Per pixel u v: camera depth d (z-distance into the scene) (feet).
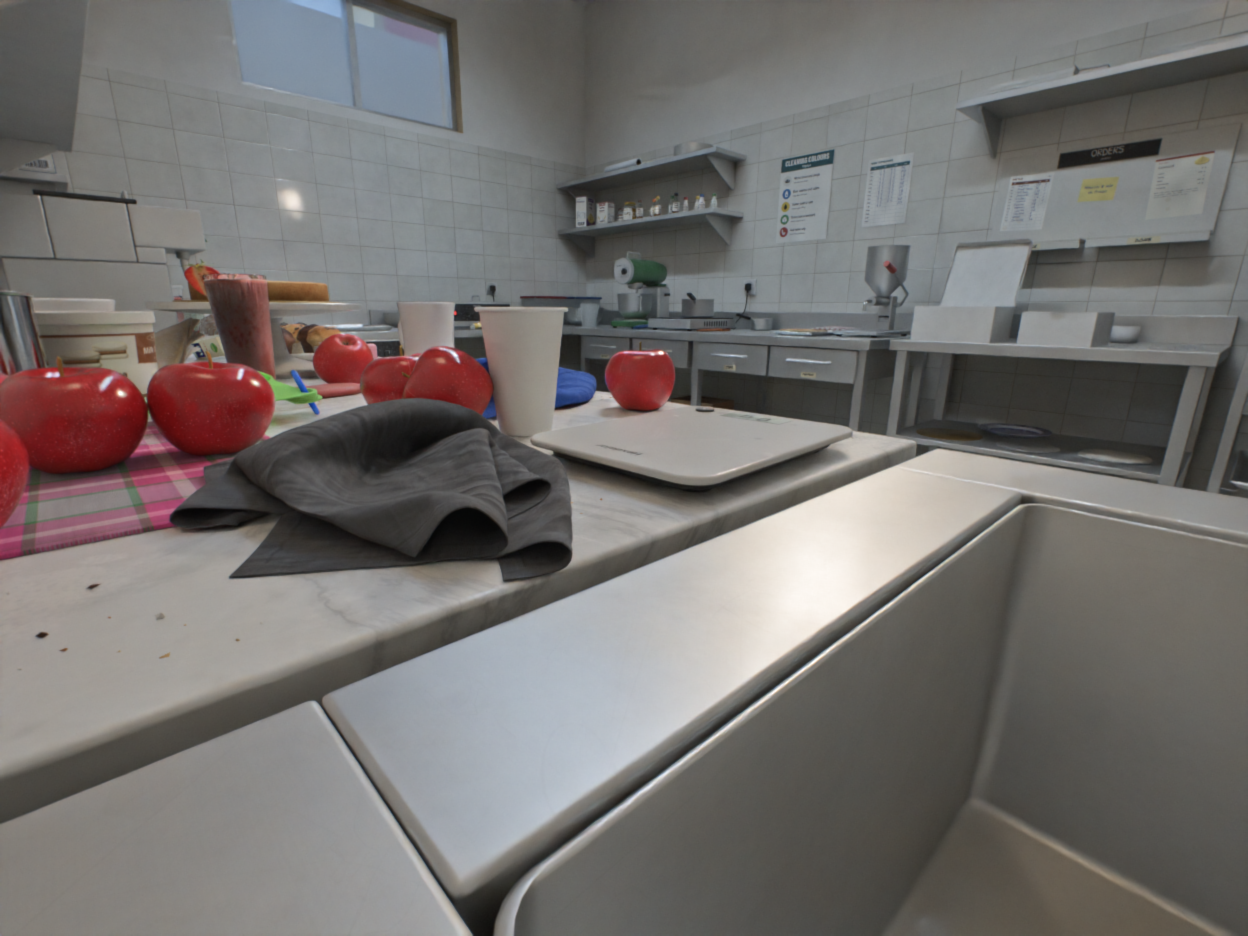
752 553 0.913
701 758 0.524
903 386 7.742
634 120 12.665
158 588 0.789
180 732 0.564
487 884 0.397
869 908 1.006
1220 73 6.390
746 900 0.652
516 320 1.606
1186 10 6.575
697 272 12.151
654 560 0.999
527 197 13.141
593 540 0.960
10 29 2.922
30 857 0.403
